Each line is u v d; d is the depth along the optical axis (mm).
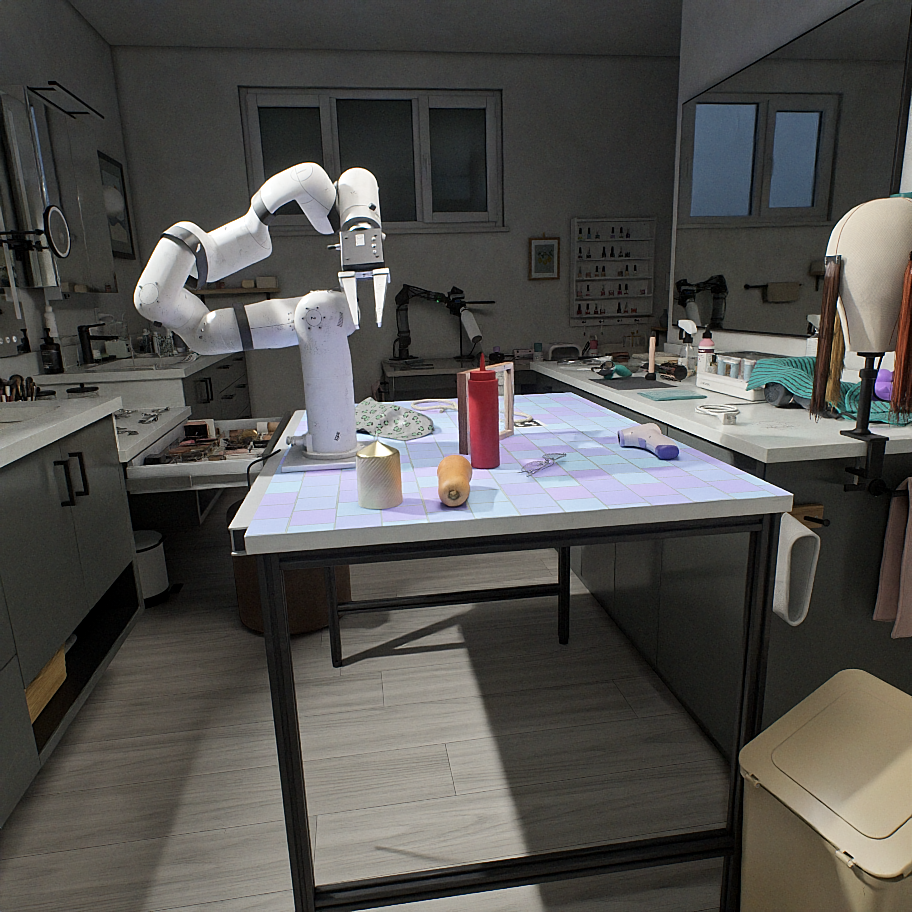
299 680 2081
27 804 1599
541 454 1303
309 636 2350
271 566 930
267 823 1517
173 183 3951
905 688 1554
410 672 2105
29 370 2529
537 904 1295
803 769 944
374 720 1873
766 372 1718
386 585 2743
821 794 904
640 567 1970
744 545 1420
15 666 1282
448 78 4047
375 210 1222
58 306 2846
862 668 1520
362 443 1351
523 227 4324
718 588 1537
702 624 1623
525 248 4358
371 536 929
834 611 1470
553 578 2757
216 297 4137
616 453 1291
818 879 890
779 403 1663
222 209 4025
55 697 1547
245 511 1021
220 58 3836
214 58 3832
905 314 1186
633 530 1002
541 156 4237
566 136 4232
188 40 3712
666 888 1321
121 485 1911
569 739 1767
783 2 2100
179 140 3902
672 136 4334
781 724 1022
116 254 3533
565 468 1195
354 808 1553
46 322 2647
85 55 3352
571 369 2639
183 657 2238
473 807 1545
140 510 2737
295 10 3370
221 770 1693
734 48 2373
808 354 1951
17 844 1481
